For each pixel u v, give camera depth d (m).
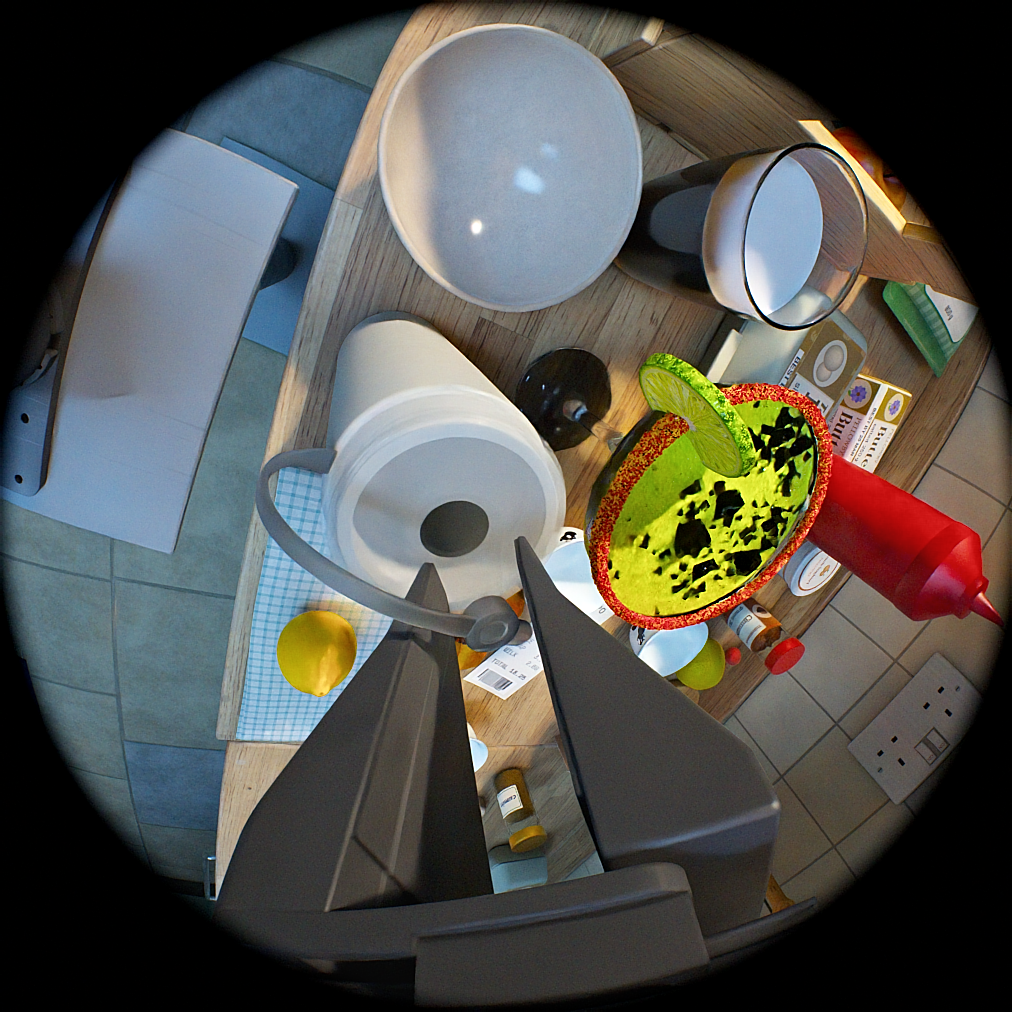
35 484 0.213
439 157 0.214
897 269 0.266
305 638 0.305
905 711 0.399
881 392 0.366
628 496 0.167
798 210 0.182
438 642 0.103
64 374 0.202
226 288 0.211
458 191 0.230
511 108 0.208
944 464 0.423
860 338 0.288
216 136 0.774
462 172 0.226
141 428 0.230
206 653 1.411
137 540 0.260
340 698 0.078
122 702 1.406
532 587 0.092
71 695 1.324
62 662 1.253
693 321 0.322
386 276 0.250
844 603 0.492
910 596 0.279
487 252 0.242
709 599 0.219
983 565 0.369
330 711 0.075
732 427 0.126
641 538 0.181
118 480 0.239
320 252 0.233
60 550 1.088
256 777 0.439
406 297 0.259
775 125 0.185
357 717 0.072
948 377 0.423
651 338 0.319
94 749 1.474
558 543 0.338
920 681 0.394
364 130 0.209
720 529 0.195
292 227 0.907
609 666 0.068
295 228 0.910
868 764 0.415
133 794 1.663
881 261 0.270
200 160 0.178
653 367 0.139
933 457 0.433
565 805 0.693
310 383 0.267
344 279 0.244
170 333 0.212
